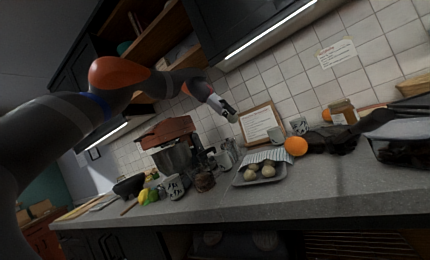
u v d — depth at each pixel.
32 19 1.184
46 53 1.515
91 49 1.059
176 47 1.122
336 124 0.587
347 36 0.693
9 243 0.208
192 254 0.640
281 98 0.860
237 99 0.974
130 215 0.621
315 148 0.473
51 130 0.305
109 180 1.884
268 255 0.506
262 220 0.354
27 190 2.170
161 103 1.269
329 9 0.682
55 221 1.121
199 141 0.948
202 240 0.703
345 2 0.678
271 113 0.828
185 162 0.718
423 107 0.375
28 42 1.340
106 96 0.462
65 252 1.140
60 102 0.328
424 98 0.429
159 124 0.695
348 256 0.414
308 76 0.786
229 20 0.622
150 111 1.271
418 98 0.447
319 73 0.764
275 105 0.880
